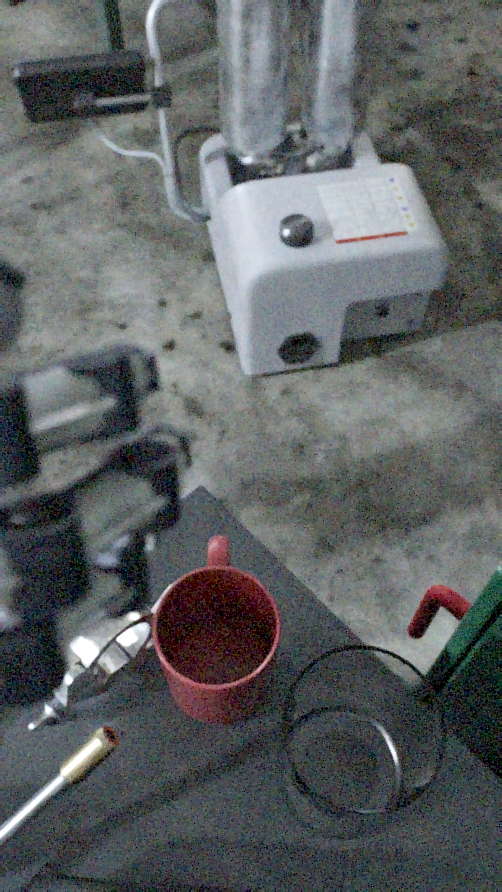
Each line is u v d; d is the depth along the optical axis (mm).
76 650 505
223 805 538
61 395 135
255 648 590
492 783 549
